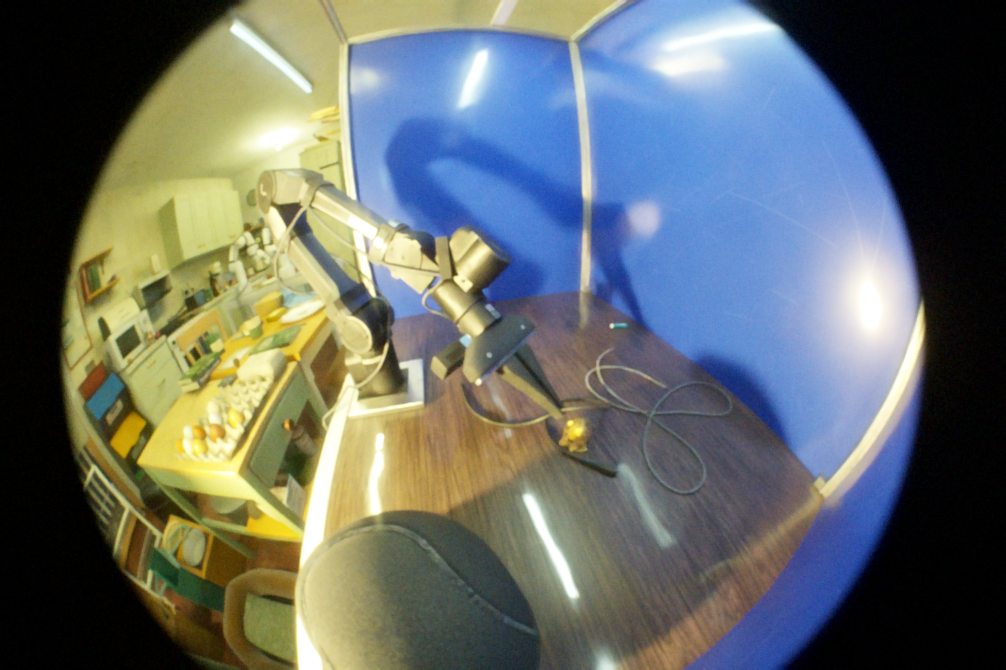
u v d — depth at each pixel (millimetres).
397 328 687
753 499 185
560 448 319
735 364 343
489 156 577
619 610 141
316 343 947
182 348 714
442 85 440
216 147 962
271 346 735
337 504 258
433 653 65
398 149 515
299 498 584
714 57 119
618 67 330
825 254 129
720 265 338
